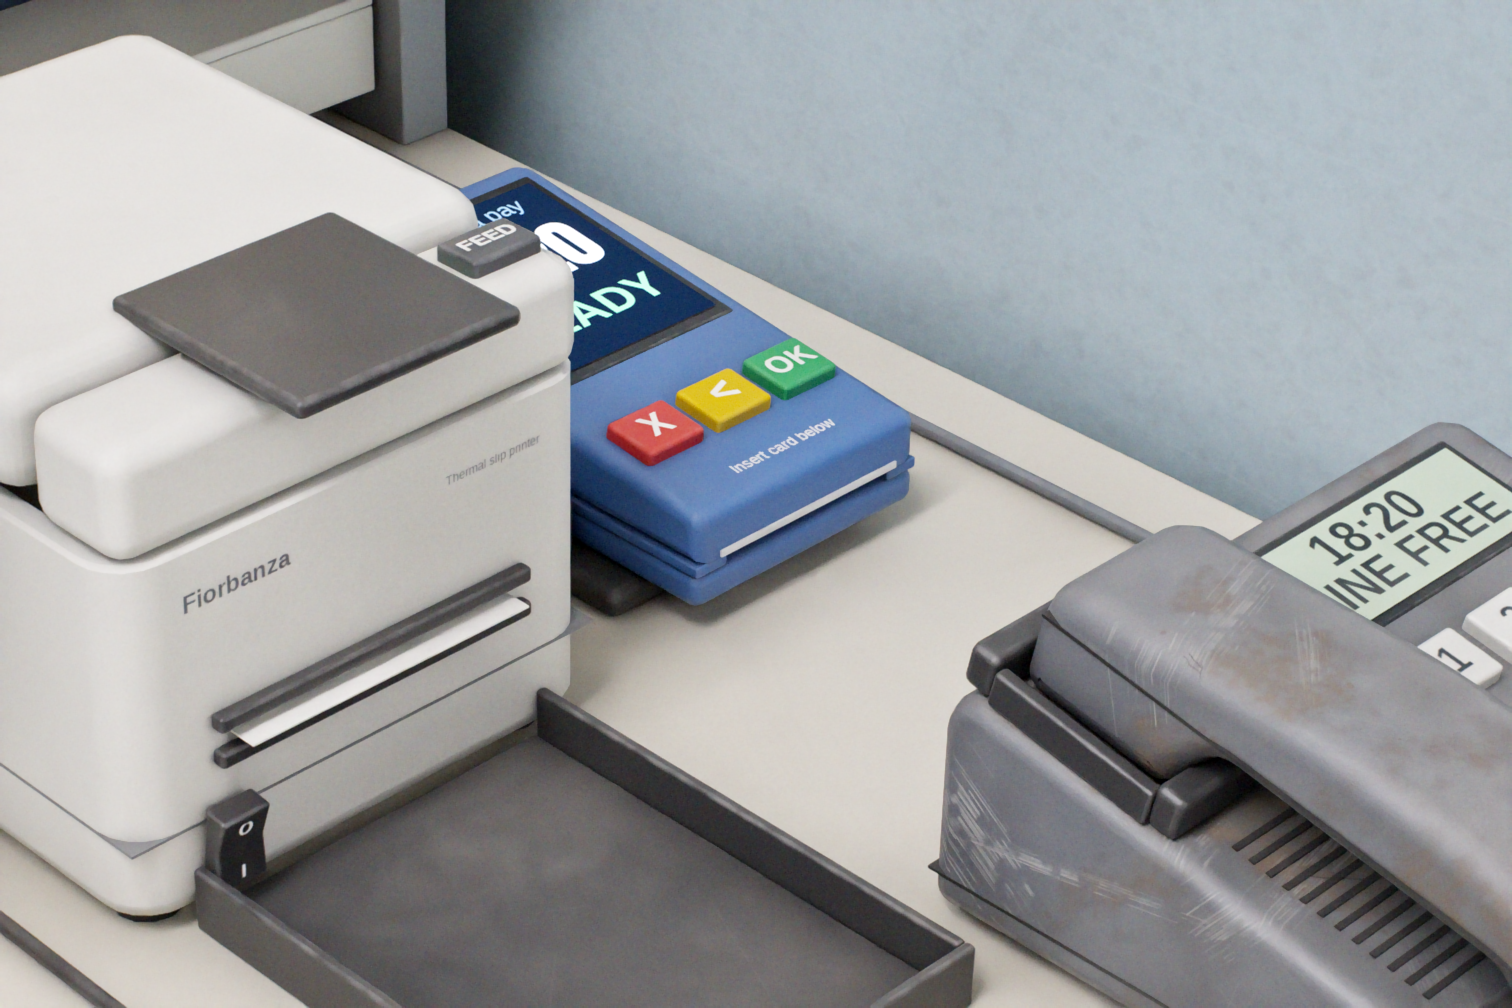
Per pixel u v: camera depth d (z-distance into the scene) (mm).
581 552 913
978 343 1035
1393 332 926
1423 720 725
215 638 764
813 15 1035
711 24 1067
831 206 1058
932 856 823
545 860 812
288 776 796
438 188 820
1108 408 1008
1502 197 886
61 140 835
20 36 1070
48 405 749
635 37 1093
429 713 823
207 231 799
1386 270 920
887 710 872
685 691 876
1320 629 747
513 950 784
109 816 773
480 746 843
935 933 774
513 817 825
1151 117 958
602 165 1126
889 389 1003
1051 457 974
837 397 926
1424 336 919
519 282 794
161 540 743
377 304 766
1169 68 947
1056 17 969
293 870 806
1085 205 986
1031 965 791
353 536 782
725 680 881
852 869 818
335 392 737
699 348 937
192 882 788
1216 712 732
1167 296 977
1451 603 821
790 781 846
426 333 756
